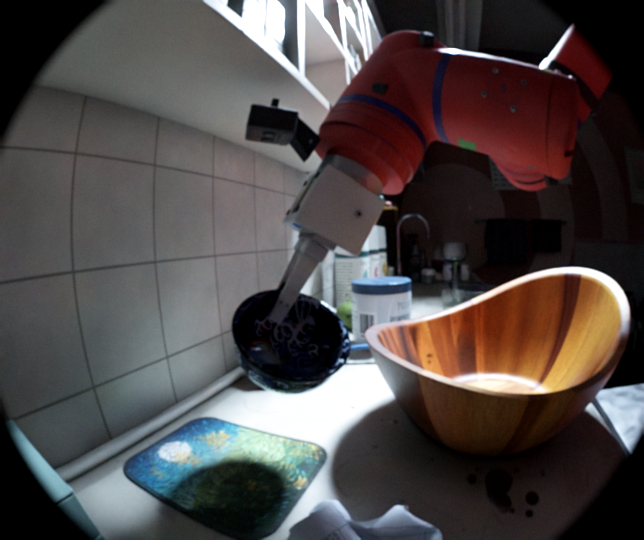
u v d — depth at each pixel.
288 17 0.267
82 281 0.224
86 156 0.215
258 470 0.234
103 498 0.157
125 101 0.239
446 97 0.221
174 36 0.160
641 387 0.351
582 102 0.234
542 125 0.176
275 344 0.281
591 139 1.656
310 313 0.288
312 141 0.263
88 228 0.229
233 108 0.319
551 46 1.510
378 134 0.239
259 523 0.168
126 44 0.148
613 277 1.721
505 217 2.035
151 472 0.208
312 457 0.255
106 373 0.242
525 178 0.298
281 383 0.217
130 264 0.281
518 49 1.735
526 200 1.959
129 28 0.131
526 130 0.189
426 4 1.439
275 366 0.264
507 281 2.079
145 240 0.300
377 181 0.267
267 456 0.256
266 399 0.380
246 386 0.418
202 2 0.130
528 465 0.193
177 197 0.343
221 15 0.149
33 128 0.150
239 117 0.348
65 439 0.178
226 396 0.385
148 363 0.297
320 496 0.203
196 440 0.273
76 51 0.127
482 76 0.194
